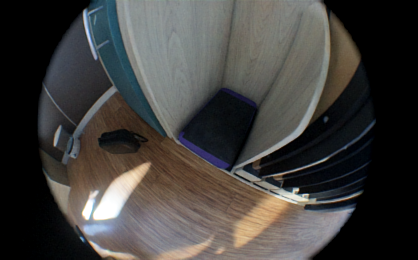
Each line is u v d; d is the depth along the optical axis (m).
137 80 0.179
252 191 0.343
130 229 0.178
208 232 0.240
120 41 0.086
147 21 0.074
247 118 0.404
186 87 0.281
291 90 0.147
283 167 0.134
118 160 0.367
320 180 0.078
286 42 0.193
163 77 0.185
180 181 0.361
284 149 0.148
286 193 0.231
